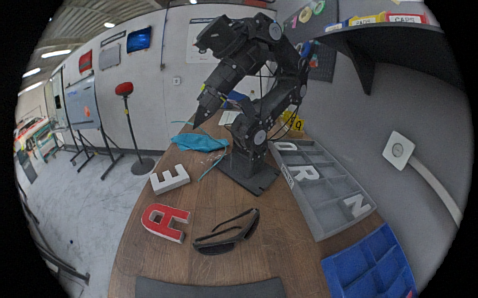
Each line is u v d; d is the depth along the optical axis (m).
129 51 0.946
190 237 0.197
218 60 1.266
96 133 1.388
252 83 1.450
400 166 0.171
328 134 0.546
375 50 0.172
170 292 0.092
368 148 0.323
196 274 0.136
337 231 0.194
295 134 0.647
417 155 0.130
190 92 1.414
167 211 0.218
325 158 0.489
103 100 1.173
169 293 0.089
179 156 0.415
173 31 0.986
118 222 0.746
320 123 0.605
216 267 0.155
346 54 0.317
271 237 0.216
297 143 0.558
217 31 0.144
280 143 0.525
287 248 0.193
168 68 1.217
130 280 0.079
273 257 0.178
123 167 1.401
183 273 0.132
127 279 0.078
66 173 0.785
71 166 0.957
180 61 1.203
